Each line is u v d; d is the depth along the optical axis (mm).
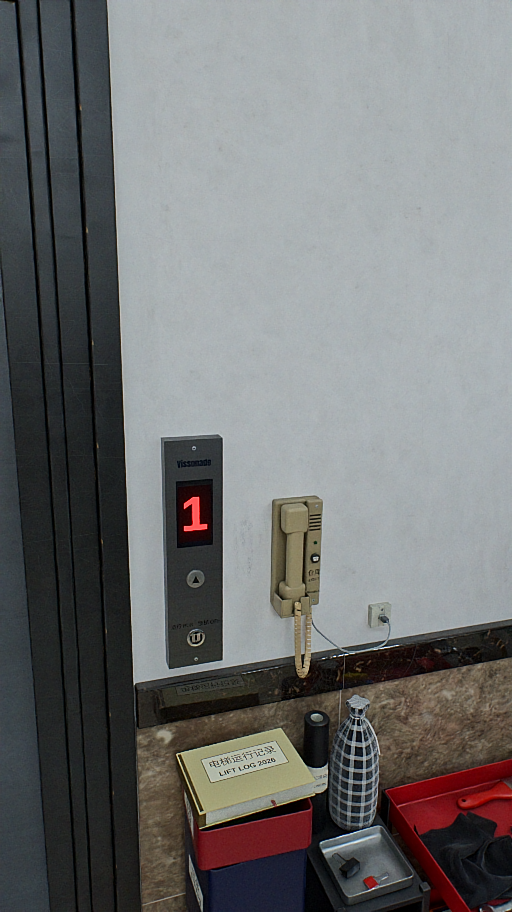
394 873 1188
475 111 1146
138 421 1086
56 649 1113
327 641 1312
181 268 1050
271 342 1127
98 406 1014
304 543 1216
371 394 1212
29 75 895
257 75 1018
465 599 1400
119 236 1009
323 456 1211
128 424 1082
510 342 1283
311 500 1189
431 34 1090
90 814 1202
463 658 1398
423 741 1431
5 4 878
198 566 1150
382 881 1172
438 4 1082
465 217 1188
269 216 1075
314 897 1403
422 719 1415
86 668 1132
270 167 1057
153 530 1139
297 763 1126
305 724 1228
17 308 969
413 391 1239
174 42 971
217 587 1171
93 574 1096
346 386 1192
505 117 1167
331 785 1275
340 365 1179
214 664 1242
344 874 1178
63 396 1014
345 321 1161
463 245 1200
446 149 1146
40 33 894
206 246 1054
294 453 1191
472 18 1106
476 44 1118
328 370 1173
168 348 1073
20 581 1344
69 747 1151
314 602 1240
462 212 1184
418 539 1324
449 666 1390
